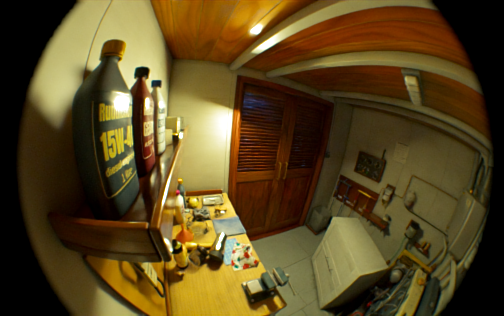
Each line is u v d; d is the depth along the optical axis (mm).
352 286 704
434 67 126
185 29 434
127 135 154
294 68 830
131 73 283
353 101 1376
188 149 1152
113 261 152
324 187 2153
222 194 1317
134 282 195
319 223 2037
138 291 191
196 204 1073
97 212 102
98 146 93
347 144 2036
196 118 1095
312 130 1753
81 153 78
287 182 1873
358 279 668
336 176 2213
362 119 1738
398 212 1209
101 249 78
